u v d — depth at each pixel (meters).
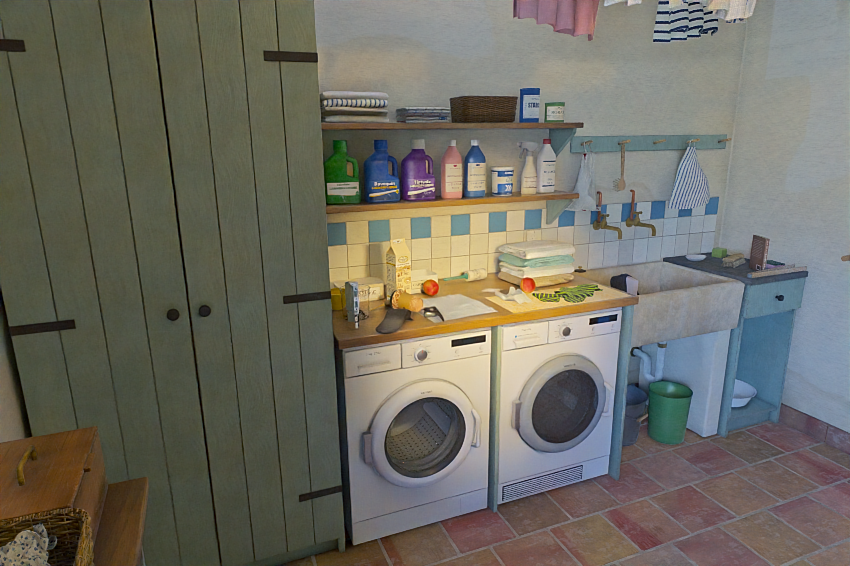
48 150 1.488
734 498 2.451
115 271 1.616
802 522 2.293
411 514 2.243
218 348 1.779
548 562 2.096
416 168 2.349
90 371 1.653
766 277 2.728
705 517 2.331
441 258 2.662
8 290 1.527
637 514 2.355
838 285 2.743
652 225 2.883
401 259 2.233
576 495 2.485
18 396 1.631
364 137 2.399
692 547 2.162
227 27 1.579
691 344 2.947
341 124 2.120
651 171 3.028
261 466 1.927
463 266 2.717
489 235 2.731
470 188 2.473
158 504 1.823
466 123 2.310
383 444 2.067
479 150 2.453
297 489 1.999
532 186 2.591
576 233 2.923
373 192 2.298
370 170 2.276
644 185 3.032
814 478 2.585
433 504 2.273
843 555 2.110
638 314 2.492
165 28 1.524
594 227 2.951
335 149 2.230
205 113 1.609
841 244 2.710
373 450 2.058
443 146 2.544
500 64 2.556
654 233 2.875
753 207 3.120
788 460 2.729
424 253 2.623
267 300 1.801
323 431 1.985
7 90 1.426
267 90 1.656
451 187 2.430
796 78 2.825
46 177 1.501
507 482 2.396
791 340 2.960
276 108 1.677
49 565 0.877
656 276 3.147
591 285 2.452
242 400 1.847
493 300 2.309
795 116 2.850
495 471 2.327
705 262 3.065
